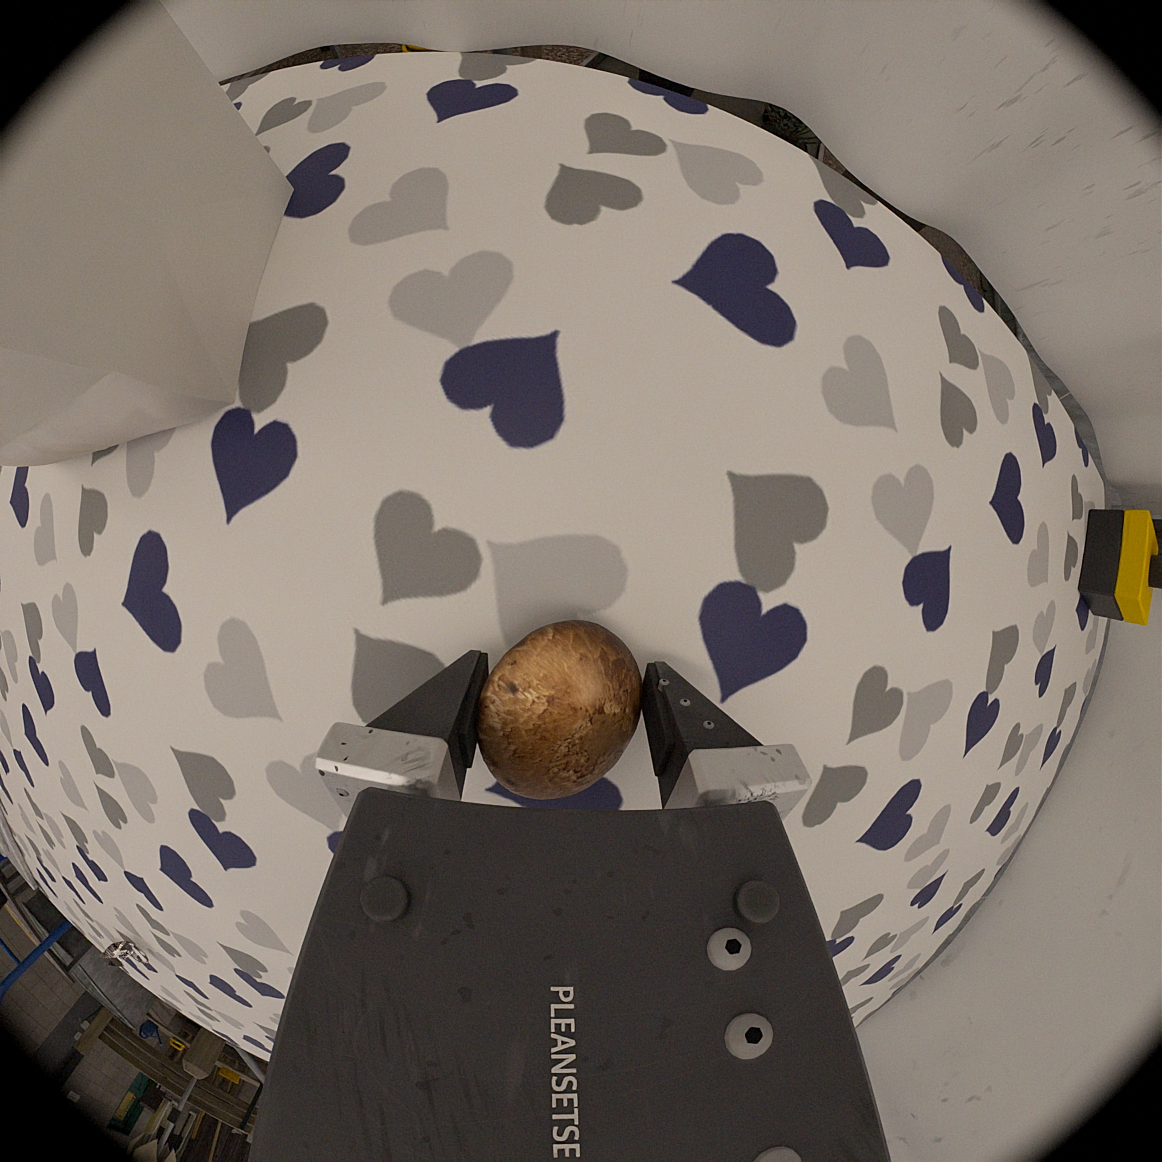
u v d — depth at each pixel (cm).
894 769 13.8
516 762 8.2
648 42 7.1
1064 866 12.9
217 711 10.6
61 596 8.9
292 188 8.2
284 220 8.6
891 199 10.3
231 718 10.7
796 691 12.5
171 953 11.7
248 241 7.6
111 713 9.9
